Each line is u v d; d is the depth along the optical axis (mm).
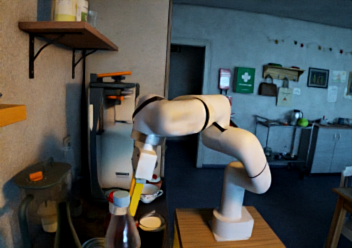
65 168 617
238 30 3452
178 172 3560
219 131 628
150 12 1104
